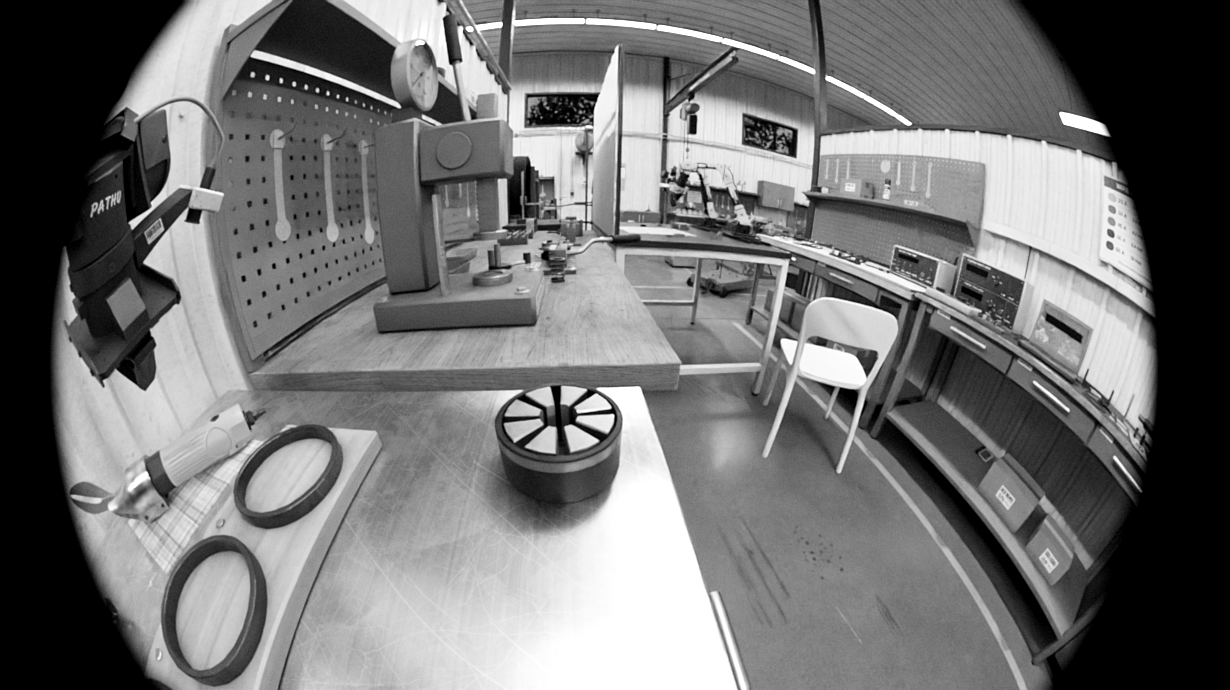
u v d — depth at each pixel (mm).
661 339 448
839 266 1733
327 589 121
